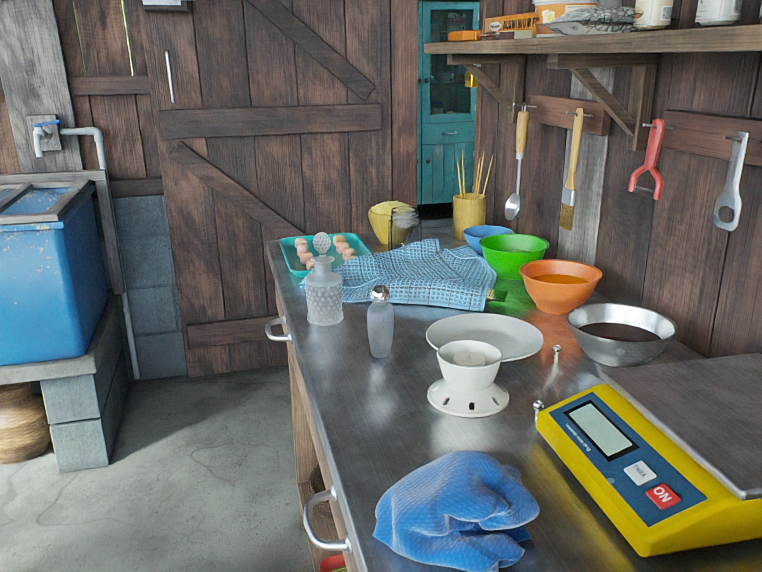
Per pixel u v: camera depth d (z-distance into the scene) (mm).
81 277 2037
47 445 2213
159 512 1917
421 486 615
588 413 741
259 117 2397
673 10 984
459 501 578
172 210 2442
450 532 600
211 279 2564
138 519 1891
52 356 1956
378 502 649
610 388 772
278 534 1819
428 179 4984
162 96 2309
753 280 881
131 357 2627
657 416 687
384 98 2513
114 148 2454
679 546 584
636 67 1035
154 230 2508
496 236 1381
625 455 668
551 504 667
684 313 1020
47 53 2237
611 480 646
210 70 2323
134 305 2582
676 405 707
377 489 693
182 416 2417
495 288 1269
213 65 2320
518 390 889
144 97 2422
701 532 584
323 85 2439
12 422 2098
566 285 1085
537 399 865
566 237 1348
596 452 686
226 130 2382
